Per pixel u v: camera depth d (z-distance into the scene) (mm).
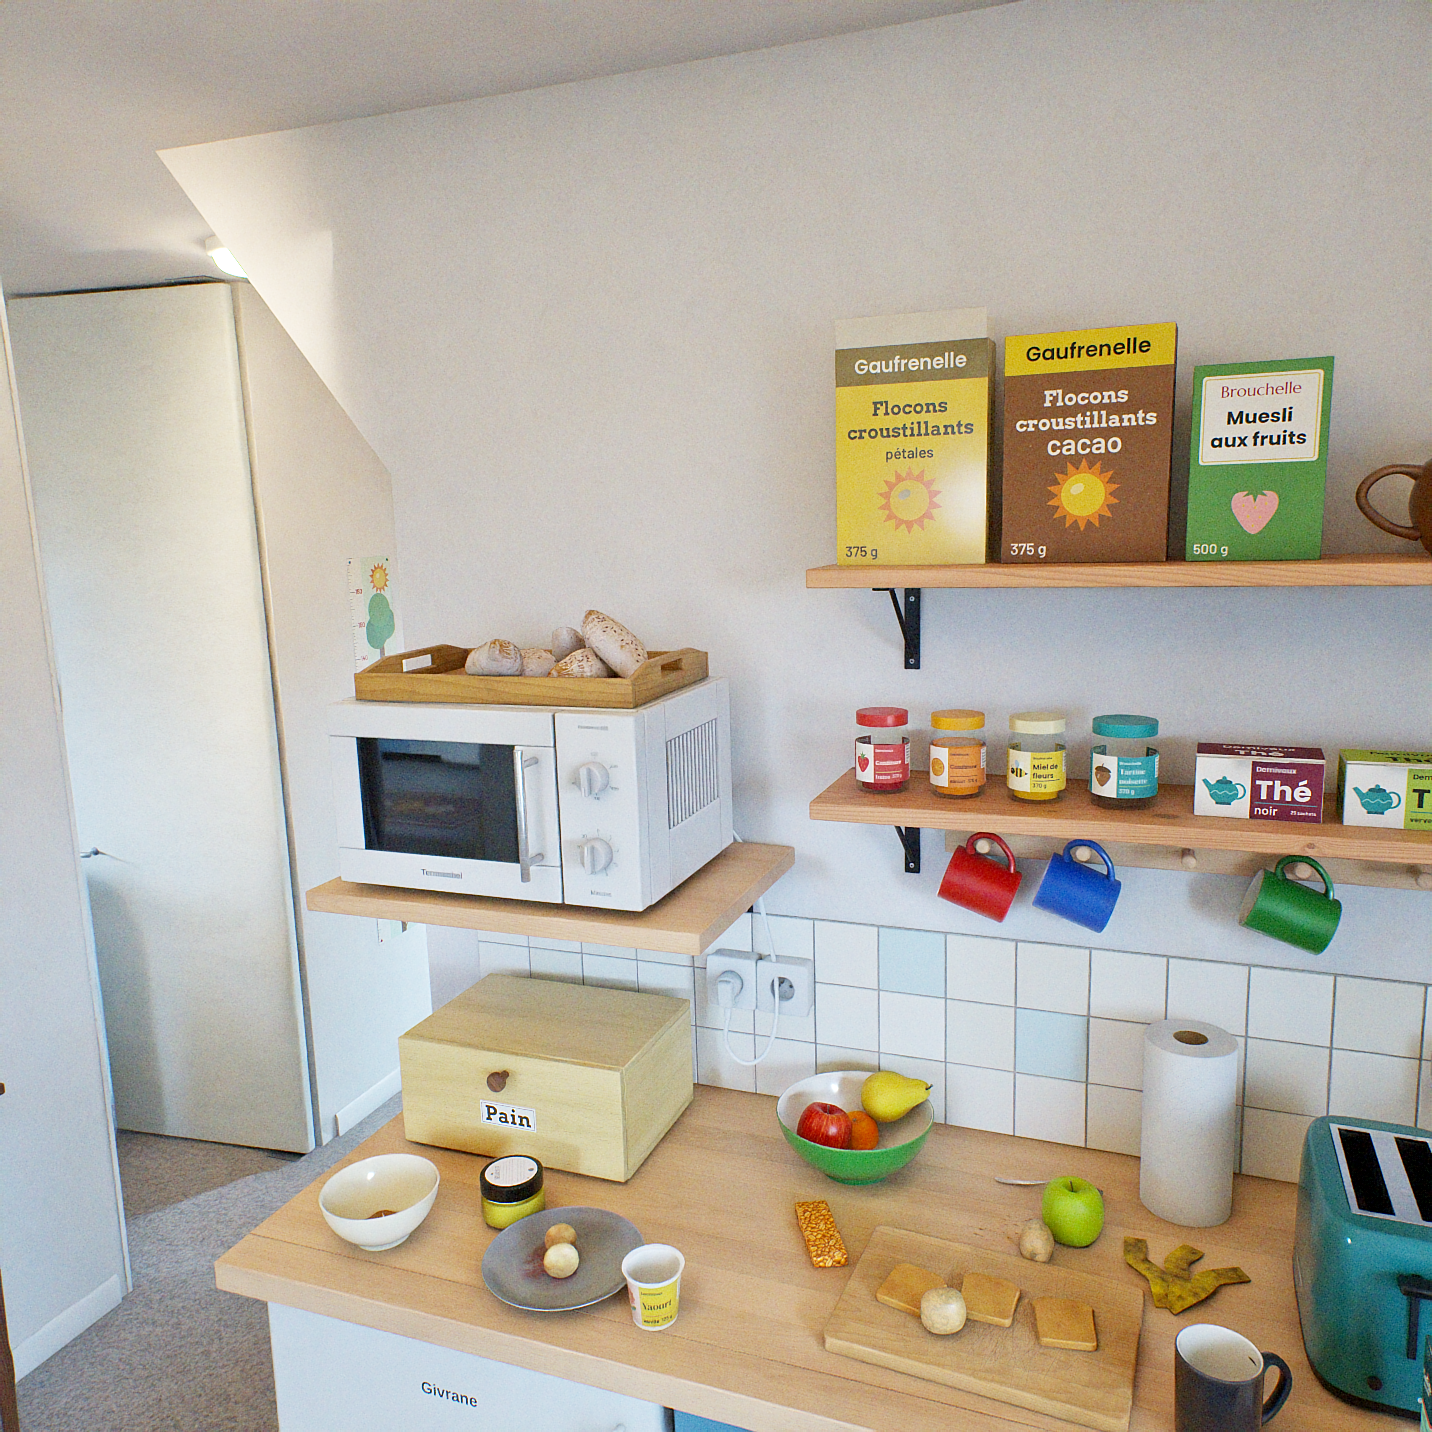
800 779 1745
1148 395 1353
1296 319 1414
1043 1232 1420
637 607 1791
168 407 3075
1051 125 1472
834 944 1763
